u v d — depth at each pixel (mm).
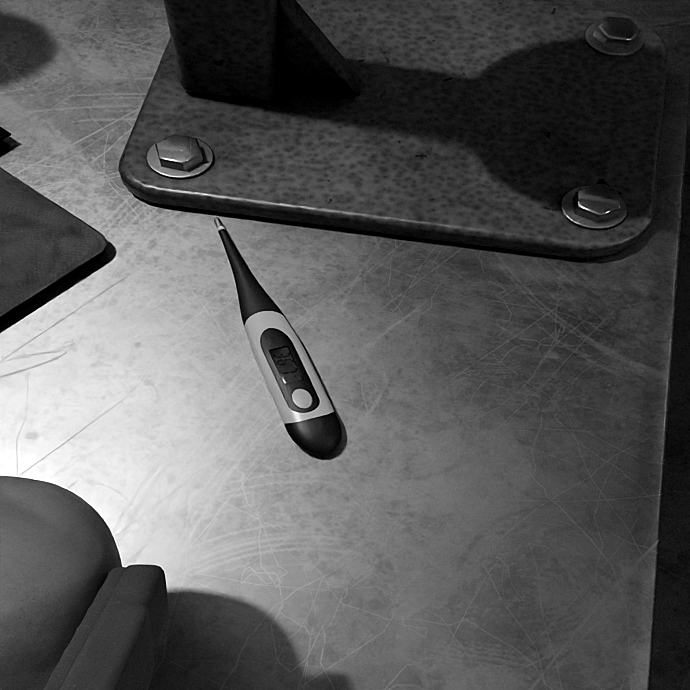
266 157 421
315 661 337
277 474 369
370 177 419
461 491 369
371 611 346
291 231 420
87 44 464
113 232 416
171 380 385
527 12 469
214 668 335
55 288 402
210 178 414
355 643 341
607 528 365
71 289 402
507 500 368
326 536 358
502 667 339
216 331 396
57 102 447
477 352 397
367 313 403
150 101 432
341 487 367
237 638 340
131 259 410
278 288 407
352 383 388
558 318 406
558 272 417
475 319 404
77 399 379
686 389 1367
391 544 358
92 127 441
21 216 398
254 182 415
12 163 430
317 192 414
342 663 338
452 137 431
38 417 375
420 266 415
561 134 435
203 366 388
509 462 375
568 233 410
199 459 370
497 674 338
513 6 470
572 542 362
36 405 377
